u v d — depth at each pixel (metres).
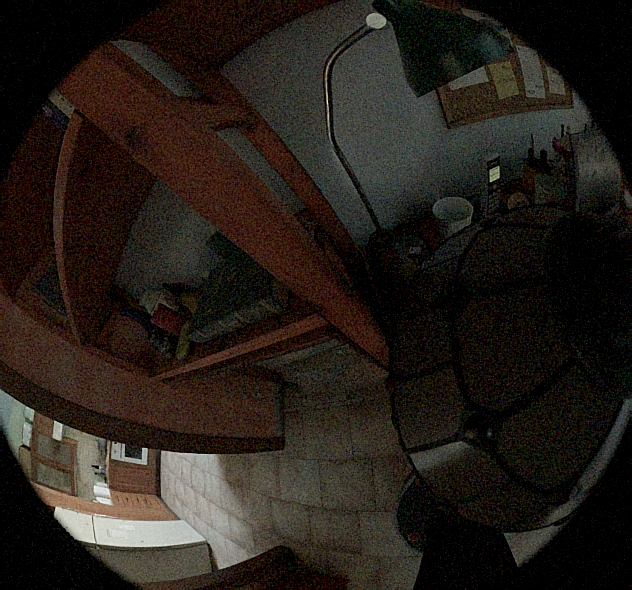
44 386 0.179
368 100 0.228
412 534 0.317
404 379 0.074
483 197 0.263
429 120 0.243
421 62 0.061
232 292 0.305
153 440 0.479
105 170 0.098
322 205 0.380
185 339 0.391
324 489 0.785
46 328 0.228
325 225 0.422
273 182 0.369
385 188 0.390
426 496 0.400
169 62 0.091
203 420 0.734
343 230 0.436
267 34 0.108
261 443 0.929
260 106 0.231
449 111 0.208
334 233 0.442
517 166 0.265
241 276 0.315
